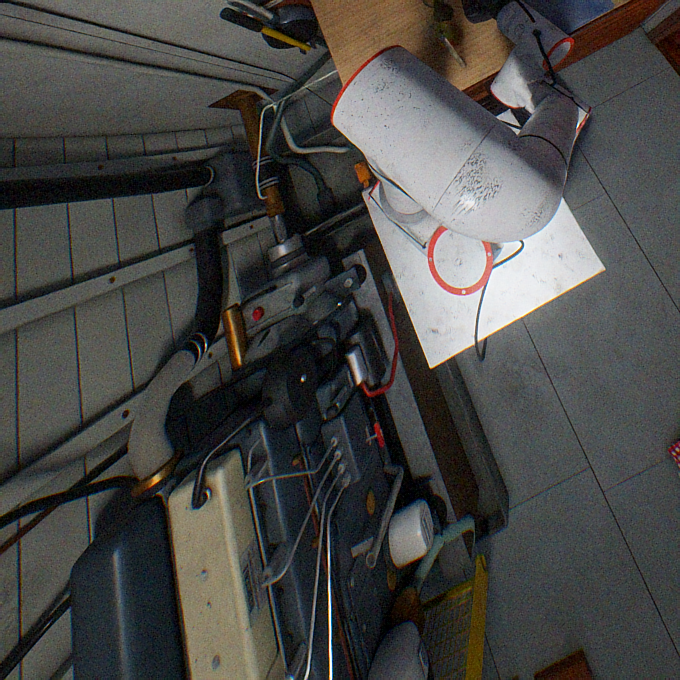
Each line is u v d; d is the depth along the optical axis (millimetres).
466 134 331
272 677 705
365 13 1043
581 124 662
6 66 881
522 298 770
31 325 963
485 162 317
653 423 1318
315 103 1941
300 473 843
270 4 1114
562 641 1192
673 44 1715
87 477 905
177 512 783
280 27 1127
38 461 835
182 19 1021
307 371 977
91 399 991
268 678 700
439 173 319
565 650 1185
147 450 887
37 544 806
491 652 1214
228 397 1258
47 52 865
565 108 600
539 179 336
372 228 1660
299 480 880
